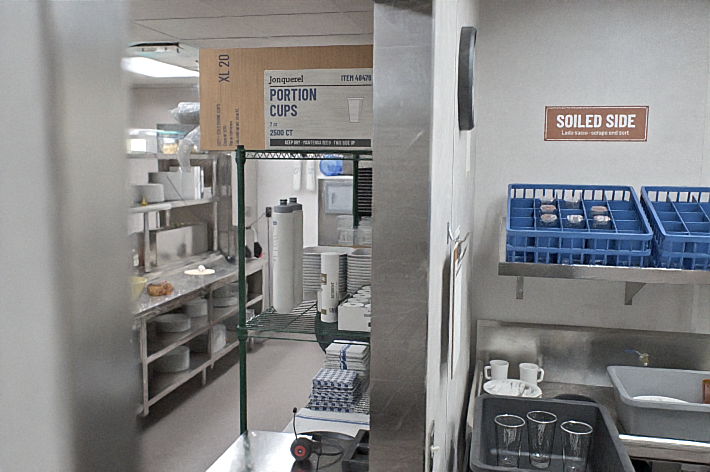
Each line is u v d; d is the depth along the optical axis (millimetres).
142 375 4322
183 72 5917
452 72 1667
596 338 2895
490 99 2929
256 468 2034
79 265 228
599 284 2915
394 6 1208
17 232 205
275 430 4518
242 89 2568
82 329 231
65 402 229
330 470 2025
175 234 5884
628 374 2593
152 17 3574
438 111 1378
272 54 2526
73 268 225
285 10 3372
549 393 2809
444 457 1849
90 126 232
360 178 4102
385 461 1310
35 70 210
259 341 6658
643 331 2862
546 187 2815
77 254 227
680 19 2728
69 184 222
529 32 2862
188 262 5886
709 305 2826
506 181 2953
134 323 264
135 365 266
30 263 211
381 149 1242
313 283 2765
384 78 1226
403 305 1267
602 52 2807
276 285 2520
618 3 2772
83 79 227
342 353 3340
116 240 250
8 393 203
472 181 2772
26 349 210
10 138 200
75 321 227
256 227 7183
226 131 2602
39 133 213
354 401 3116
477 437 1800
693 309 2840
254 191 7090
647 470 2495
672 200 2811
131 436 265
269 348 6445
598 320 2933
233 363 5968
